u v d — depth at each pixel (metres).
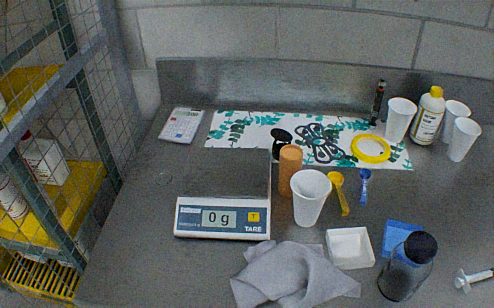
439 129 0.966
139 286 0.621
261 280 0.604
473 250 0.648
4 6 0.888
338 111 1.034
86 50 0.779
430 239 0.510
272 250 0.641
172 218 0.746
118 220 0.741
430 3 0.786
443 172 0.829
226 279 0.635
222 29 0.919
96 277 0.632
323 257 0.623
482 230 0.685
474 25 0.800
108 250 0.681
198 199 0.720
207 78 1.004
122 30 0.942
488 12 0.764
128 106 1.082
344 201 0.744
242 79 0.995
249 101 1.046
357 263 0.628
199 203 0.715
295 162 0.707
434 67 0.912
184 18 0.905
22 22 0.929
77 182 1.246
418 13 0.812
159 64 0.985
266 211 0.701
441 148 0.900
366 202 0.748
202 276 0.640
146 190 0.808
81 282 0.621
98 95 1.114
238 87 1.015
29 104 0.604
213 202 0.714
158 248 0.687
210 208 0.708
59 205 1.159
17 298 1.452
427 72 0.908
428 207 0.746
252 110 1.043
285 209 0.759
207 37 0.940
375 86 0.958
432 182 0.805
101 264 0.655
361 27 0.867
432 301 0.574
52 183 1.217
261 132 0.958
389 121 0.883
